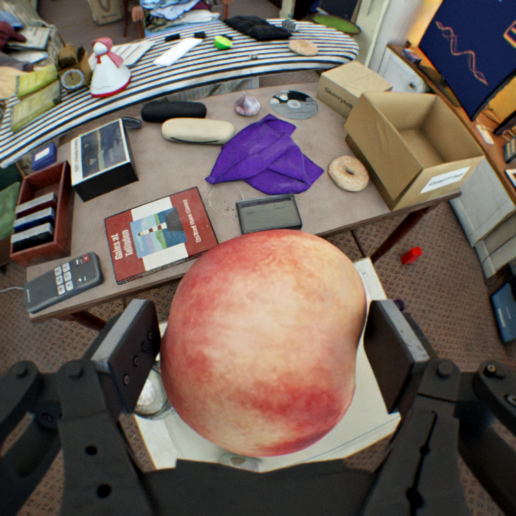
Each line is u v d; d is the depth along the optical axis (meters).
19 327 1.121
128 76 0.615
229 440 0.087
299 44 0.692
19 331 1.114
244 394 0.081
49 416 0.058
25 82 0.643
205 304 0.092
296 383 0.082
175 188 0.574
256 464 0.357
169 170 0.591
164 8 1.385
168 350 0.096
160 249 0.510
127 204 0.559
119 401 0.074
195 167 0.595
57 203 0.489
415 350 0.070
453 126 0.540
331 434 0.414
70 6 2.606
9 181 1.191
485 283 1.283
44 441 0.056
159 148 0.613
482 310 1.227
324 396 0.083
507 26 0.780
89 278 0.475
